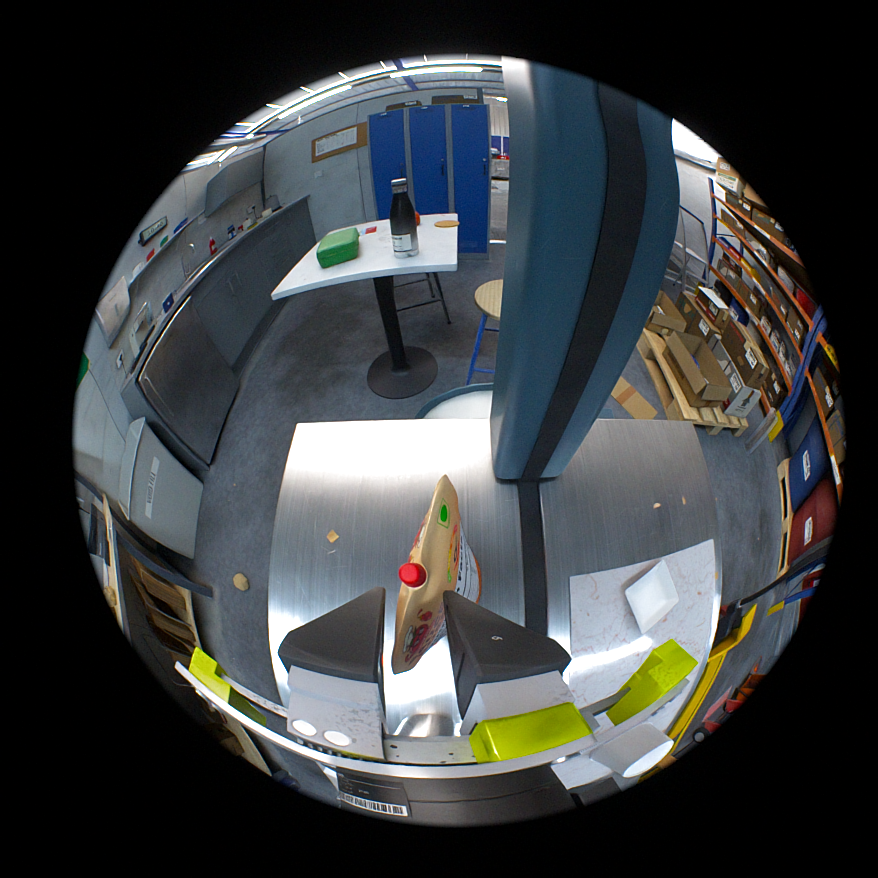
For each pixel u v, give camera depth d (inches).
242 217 50.71
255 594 35.45
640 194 2.43
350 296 75.51
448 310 68.91
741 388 37.41
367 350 62.28
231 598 34.02
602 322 5.27
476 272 79.72
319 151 43.42
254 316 60.91
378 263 28.38
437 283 56.90
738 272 44.90
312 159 46.60
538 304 5.17
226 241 49.72
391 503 12.23
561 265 4.29
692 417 45.28
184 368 35.45
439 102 23.35
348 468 13.07
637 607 9.18
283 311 75.69
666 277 92.50
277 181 50.30
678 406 47.29
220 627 29.67
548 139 1.99
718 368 43.95
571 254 4.06
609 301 4.78
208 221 30.38
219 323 46.25
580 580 10.22
